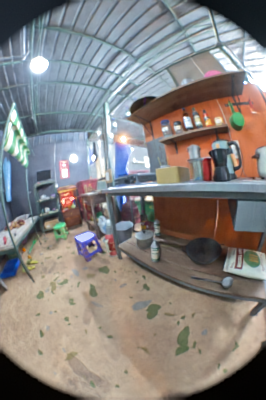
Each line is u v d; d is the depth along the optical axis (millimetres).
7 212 1036
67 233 1777
